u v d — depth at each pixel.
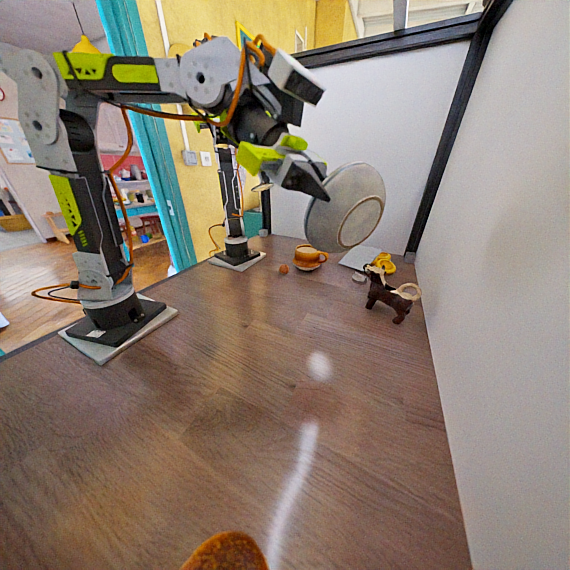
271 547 0.209
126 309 0.452
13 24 2.348
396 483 0.254
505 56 0.420
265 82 0.260
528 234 0.234
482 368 0.258
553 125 0.236
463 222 0.431
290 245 1.019
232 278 0.710
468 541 0.214
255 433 0.299
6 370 0.383
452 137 0.664
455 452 0.271
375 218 0.327
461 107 0.627
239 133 0.296
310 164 0.289
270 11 1.627
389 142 0.772
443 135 0.671
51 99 0.264
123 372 0.383
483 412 0.237
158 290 0.635
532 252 0.221
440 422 0.316
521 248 0.240
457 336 0.341
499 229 0.294
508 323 0.232
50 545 0.208
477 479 0.222
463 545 0.212
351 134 0.814
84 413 0.319
